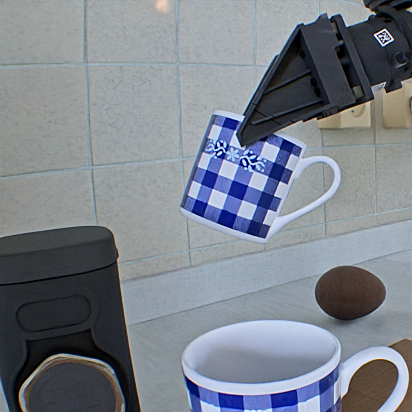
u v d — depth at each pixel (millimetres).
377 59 403
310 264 716
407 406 363
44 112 454
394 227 834
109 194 518
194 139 582
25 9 419
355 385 398
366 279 535
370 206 812
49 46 445
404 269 746
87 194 500
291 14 652
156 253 567
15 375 203
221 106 601
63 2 445
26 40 426
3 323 198
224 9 581
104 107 499
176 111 560
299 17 662
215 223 378
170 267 582
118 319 234
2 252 199
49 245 211
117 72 502
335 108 370
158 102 542
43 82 448
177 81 556
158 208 562
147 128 538
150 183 551
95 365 217
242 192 378
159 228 566
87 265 216
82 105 482
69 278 211
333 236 745
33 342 206
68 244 213
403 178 860
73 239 223
